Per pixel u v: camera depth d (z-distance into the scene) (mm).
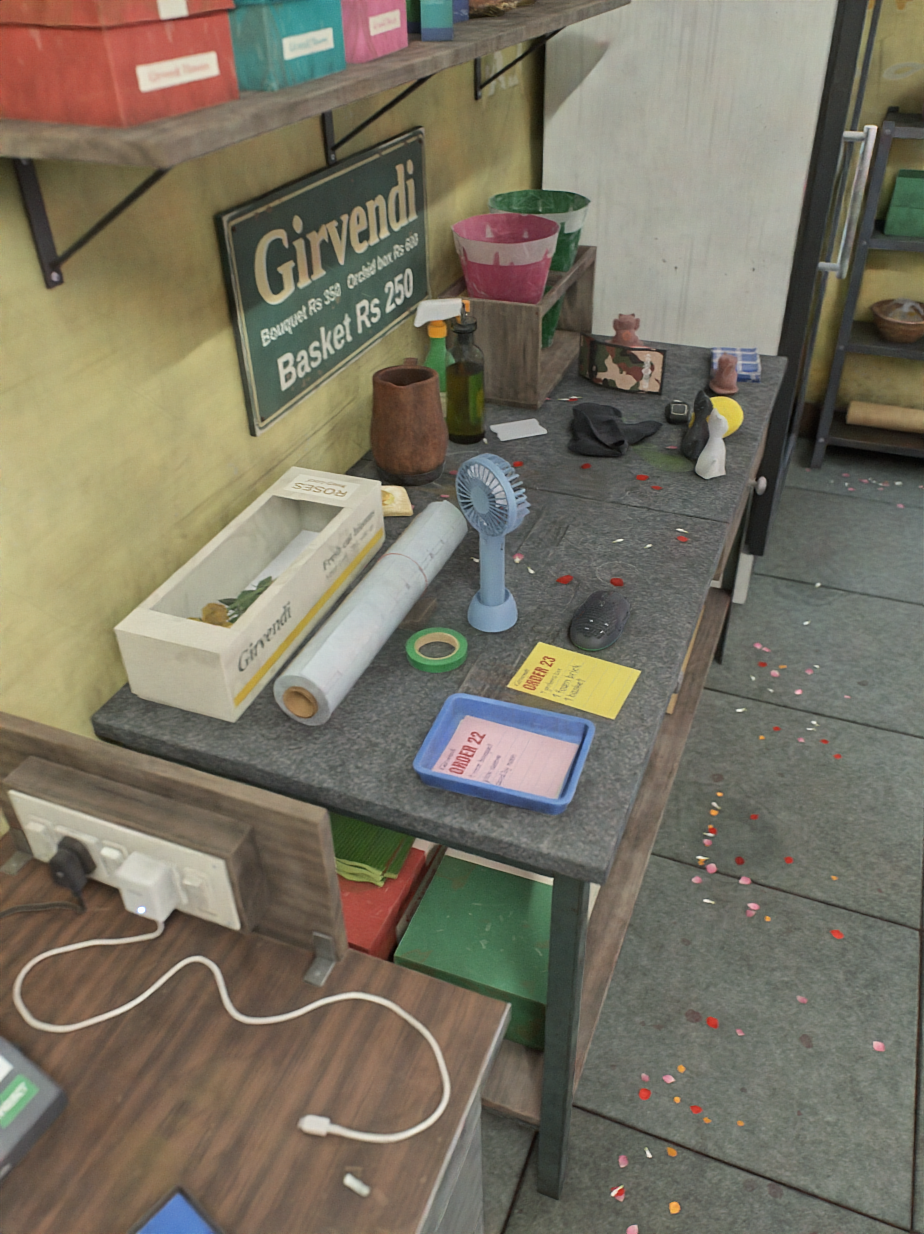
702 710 2372
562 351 2081
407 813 1060
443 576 1423
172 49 802
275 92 915
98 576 1161
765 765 2218
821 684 2441
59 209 992
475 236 1882
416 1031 895
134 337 1134
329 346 1532
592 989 1538
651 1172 1516
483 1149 1549
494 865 1575
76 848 903
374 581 1280
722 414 1717
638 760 1114
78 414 1076
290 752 1134
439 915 1500
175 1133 825
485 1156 1540
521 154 2180
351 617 1212
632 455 1720
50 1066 874
